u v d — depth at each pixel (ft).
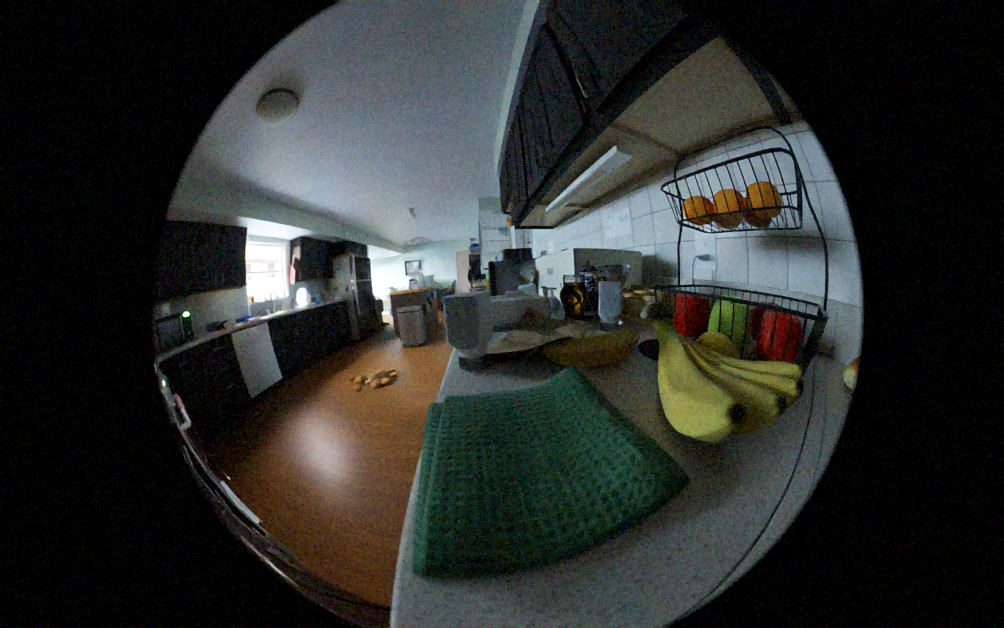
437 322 14.484
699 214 0.643
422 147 4.744
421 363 7.864
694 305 0.730
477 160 6.186
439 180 7.414
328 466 2.201
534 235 6.432
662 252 1.668
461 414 0.468
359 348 9.688
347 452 2.773
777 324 0.266
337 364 7.322
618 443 0.299
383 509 1.749
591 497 0.214
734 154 0.498
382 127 3.210
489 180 8.072
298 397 4.174
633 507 0.167
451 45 1.236
